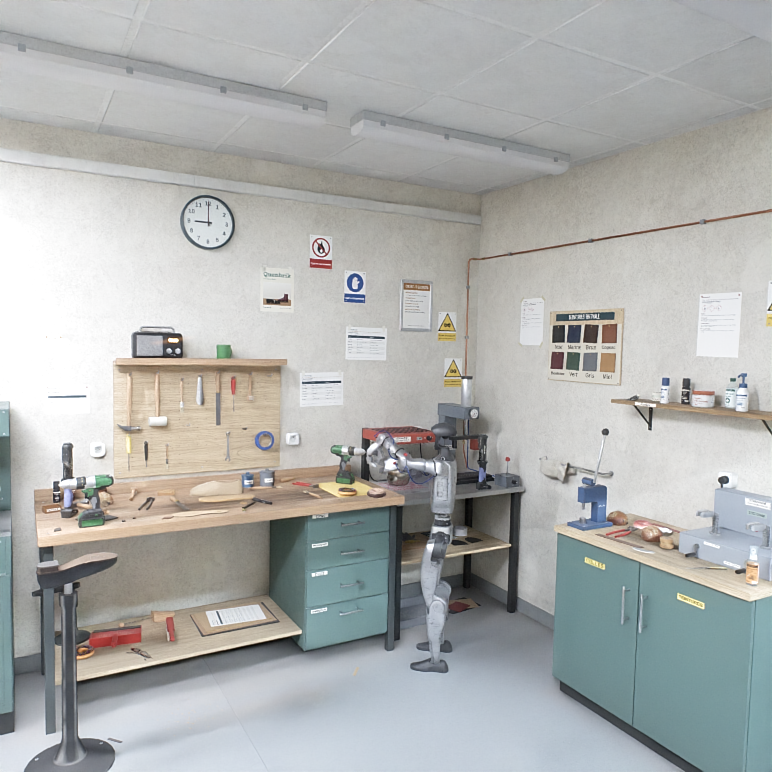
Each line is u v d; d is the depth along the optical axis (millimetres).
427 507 4564
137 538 3625
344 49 2358
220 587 3875
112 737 2860
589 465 3769
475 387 4698
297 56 2423
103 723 2962
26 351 3300
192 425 3713
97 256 3430
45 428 3365
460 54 2379
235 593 3923
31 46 2309
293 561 3590
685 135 3199
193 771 2645
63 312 3370
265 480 3791
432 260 4447
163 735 2882
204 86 2610
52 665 2859
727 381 3028
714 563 2711
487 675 3464
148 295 3567
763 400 2883
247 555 3944
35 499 3343
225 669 3472
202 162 3660
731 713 2471
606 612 2992
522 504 4277
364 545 3589
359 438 4264
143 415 3579
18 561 3346
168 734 2890
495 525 4524
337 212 4081
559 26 2161
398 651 3715
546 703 3203
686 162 3196
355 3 2037
